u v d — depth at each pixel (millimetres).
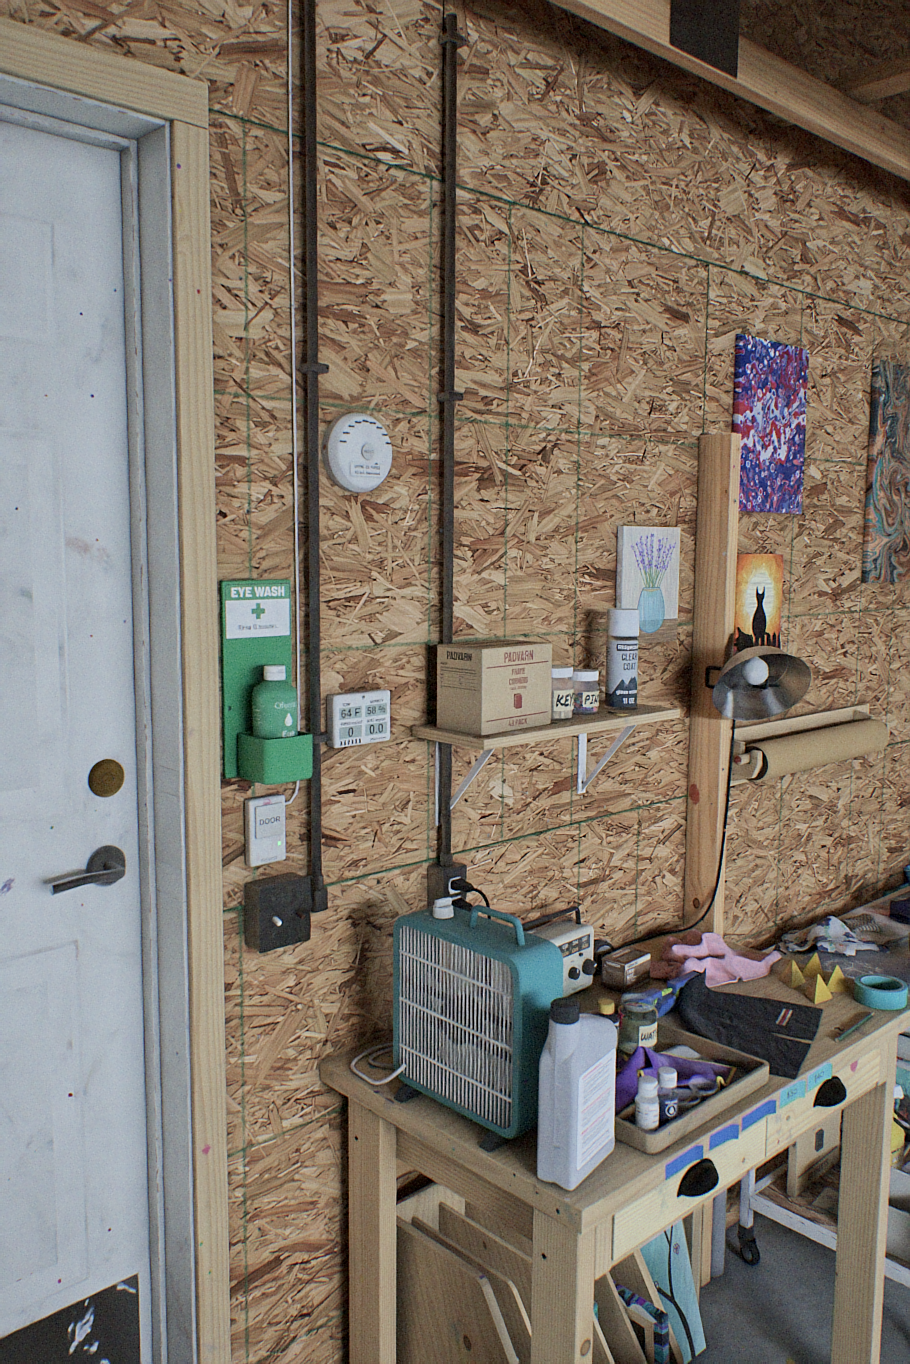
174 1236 1838
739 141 2549
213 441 1678
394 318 1915
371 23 1826
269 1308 1927
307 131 1733
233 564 1742
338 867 1942
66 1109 1757
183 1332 1841
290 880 1814
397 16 1860
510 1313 1888
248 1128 1861
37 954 1698
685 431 2510
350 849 1956
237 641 1751
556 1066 1551
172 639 1693
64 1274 1781
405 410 1950
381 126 1859
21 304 1592
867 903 3344
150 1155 1853
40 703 1666
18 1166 1708
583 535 2304
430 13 1907
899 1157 2846
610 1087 1638
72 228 1636
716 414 2585
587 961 2238
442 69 1936
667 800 2593
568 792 2347
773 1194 2820
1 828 1646
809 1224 2686
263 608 1777
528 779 2258
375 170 1859
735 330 2606
